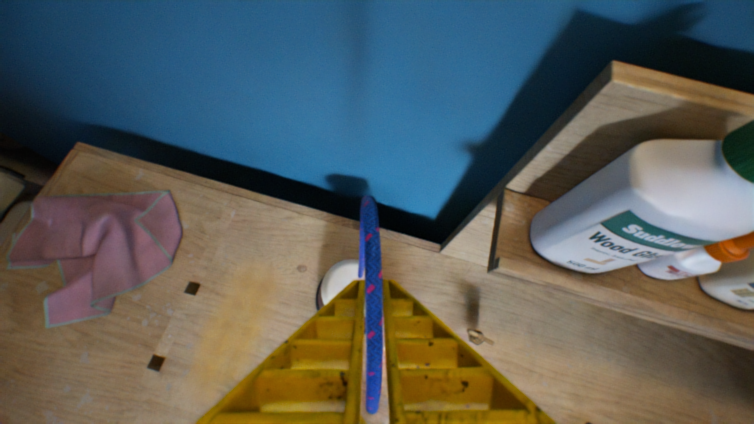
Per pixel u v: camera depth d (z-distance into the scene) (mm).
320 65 359
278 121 488
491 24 265
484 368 70
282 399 69
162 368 510
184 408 492
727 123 200
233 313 545
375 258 117
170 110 551
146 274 559
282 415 57
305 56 353
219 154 666
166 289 553
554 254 290
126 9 363
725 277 286
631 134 228
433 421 56
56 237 557
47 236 561
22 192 1018
